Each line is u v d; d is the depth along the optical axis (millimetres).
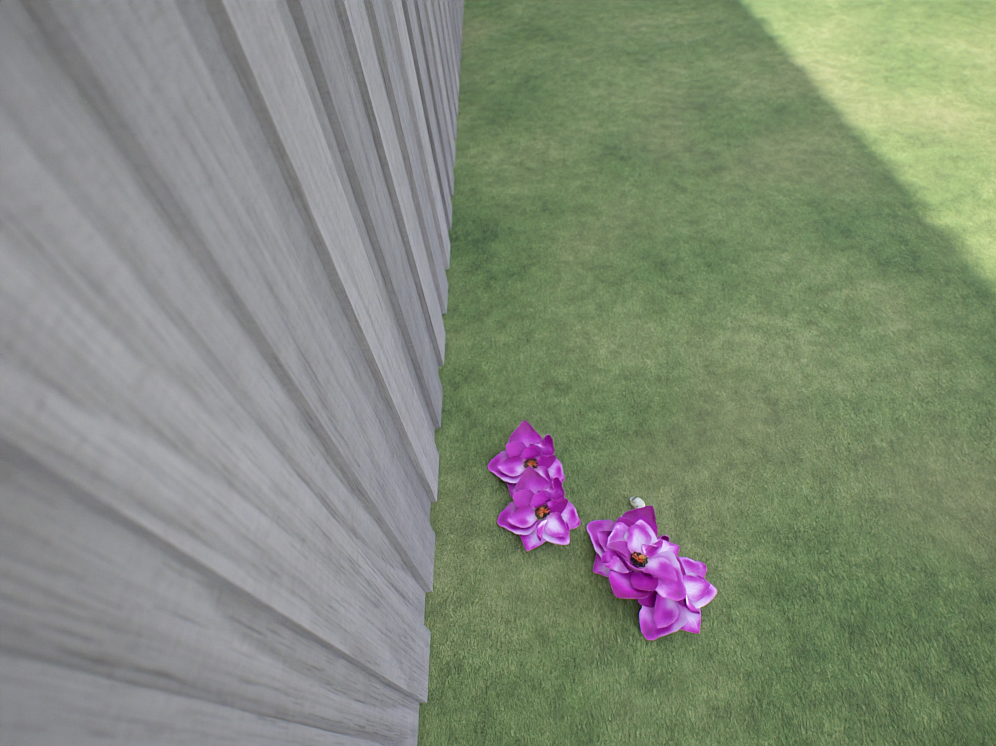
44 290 213
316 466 500
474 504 1048
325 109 589
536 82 2128
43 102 232
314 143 520
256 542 361
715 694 813
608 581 933
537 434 1094
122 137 273
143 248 289
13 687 189
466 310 1377
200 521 303
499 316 1351
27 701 193
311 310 486
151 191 298
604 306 1335
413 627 763
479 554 986
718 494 1008
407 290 893
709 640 859
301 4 509
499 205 1640
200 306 338
